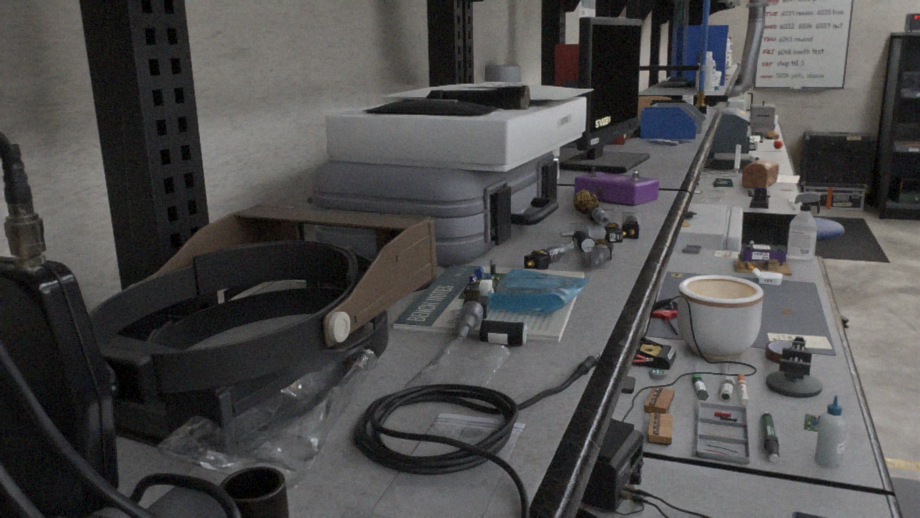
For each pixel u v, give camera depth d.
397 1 1.398
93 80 0.648
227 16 0.949
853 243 5.754
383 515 0.418
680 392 1.679
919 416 3.161
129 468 0.471
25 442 0.347
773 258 2.496
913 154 6.809
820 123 7.030
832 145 6.752
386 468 0.465
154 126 0.655
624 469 1.260
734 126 4.664
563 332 0.674
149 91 0.646
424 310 0.719
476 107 0.884
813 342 1.926
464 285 0.790
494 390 0.539
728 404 1.620
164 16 0.656
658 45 4.201
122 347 0.522
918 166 6.820
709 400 1.640
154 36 0.648
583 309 0.730
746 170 3.865
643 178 1.205
